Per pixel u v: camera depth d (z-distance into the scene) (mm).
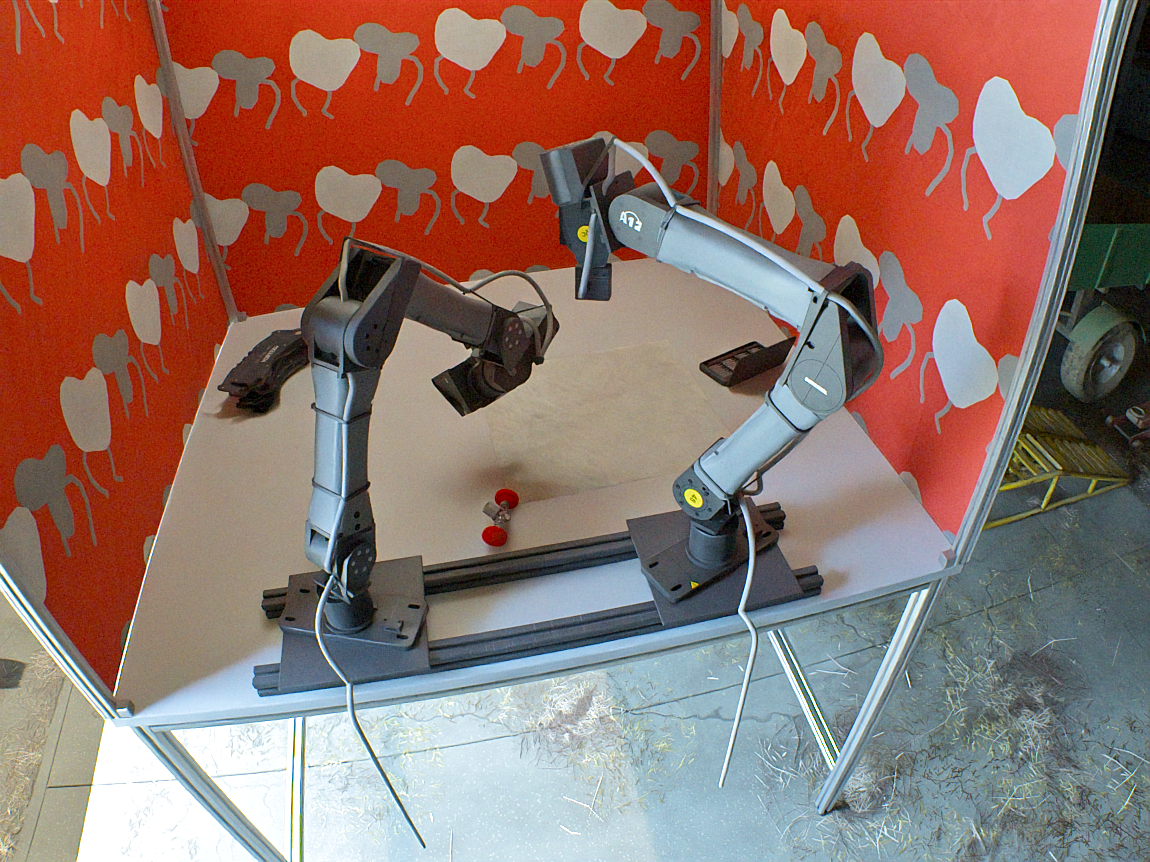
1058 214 650
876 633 1896
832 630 1919
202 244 1481
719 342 1450
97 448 922
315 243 1587
